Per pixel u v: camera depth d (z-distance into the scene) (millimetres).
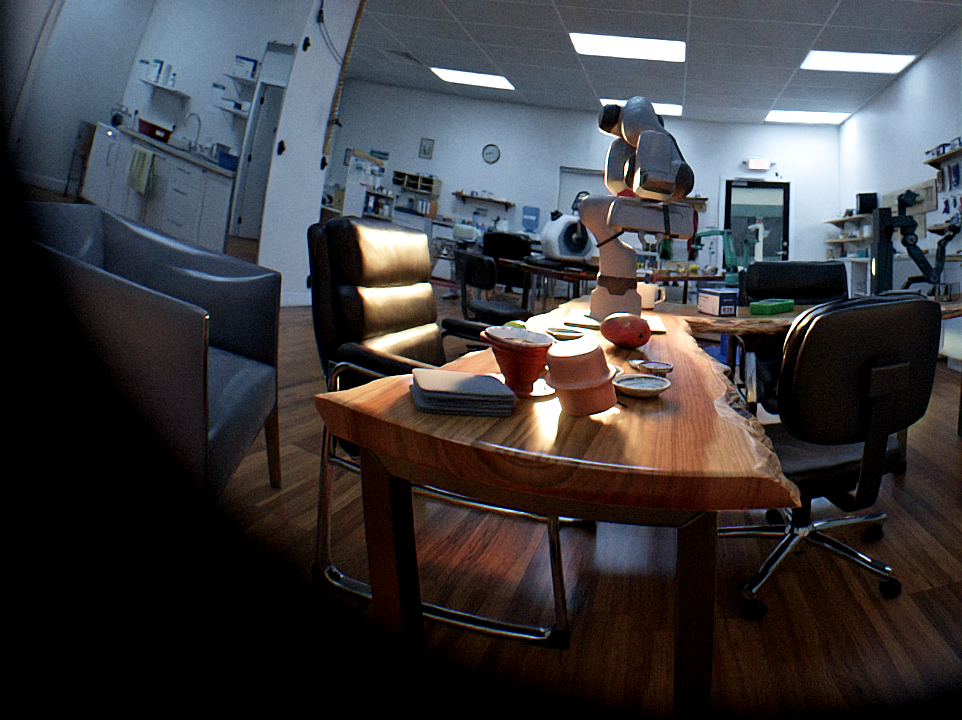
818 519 1115
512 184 7484
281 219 2573
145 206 2122
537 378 601
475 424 422
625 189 1512
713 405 633
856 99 7027
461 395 449
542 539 877
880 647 476
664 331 1239
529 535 883
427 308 1153
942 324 3152
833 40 5189
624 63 6010
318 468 840
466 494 358
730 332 1537
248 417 569
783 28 4964
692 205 7651
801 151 8207
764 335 2024
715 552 360
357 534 622
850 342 912
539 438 426
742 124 8321
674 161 1403
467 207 7212
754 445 473
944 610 562
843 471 873
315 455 904
